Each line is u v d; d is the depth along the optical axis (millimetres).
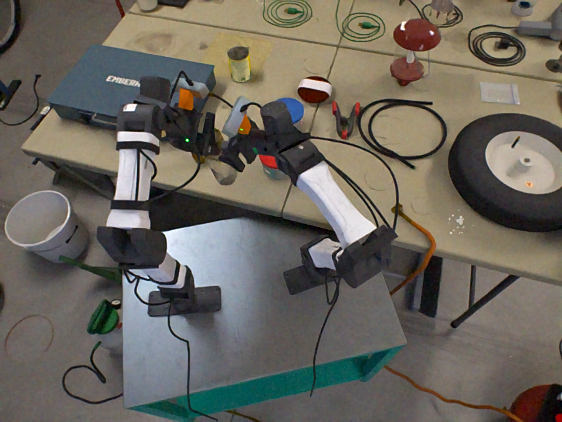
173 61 1434
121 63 1439
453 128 1336
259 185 1251
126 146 755
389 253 794
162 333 1099
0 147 2352
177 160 1314
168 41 1626
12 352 1749
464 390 1602
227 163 1004
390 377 1637
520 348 1673
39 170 2254
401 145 1308
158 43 1622
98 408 1622
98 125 1388
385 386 1621
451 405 1576
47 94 2564
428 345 1694
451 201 1194
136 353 1075
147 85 823
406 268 1872
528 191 1140
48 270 1940
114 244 745
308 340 1074
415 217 1172
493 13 1633
